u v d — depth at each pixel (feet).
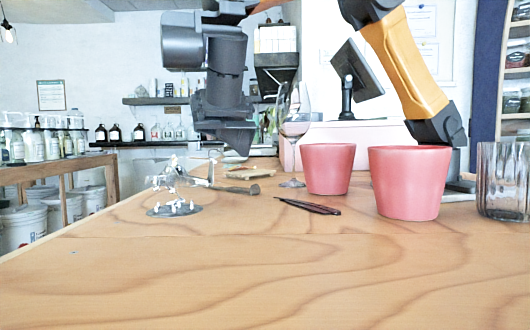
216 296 0.793
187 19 1.441
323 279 0.871
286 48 7.193
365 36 1.885
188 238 1.234
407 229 1.291
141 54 16.087
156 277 0.907
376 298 0.768
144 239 1.238
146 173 16.639
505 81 6.546
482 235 1.198
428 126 1.930
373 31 1.812
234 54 1.495
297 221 1.429
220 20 1.531
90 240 1.240
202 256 1.051
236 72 1.558
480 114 6.274
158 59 16.089
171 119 16.349
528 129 5.951
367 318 0.687
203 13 1.438
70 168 8.315
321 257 1.021
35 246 1.190
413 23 6.442
